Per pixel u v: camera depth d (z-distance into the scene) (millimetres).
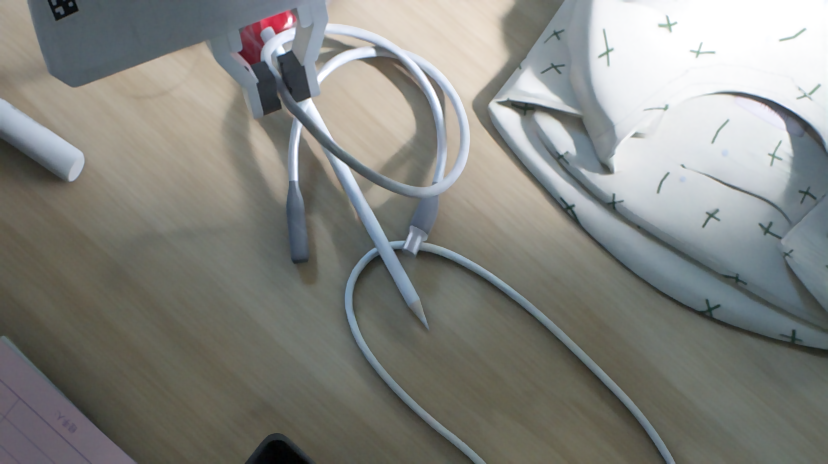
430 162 724
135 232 718
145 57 592
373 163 724
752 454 701
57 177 723
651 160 720
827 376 707
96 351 709
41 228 719
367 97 730
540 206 721
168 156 725
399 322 711
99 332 710
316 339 710
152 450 701
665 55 713
